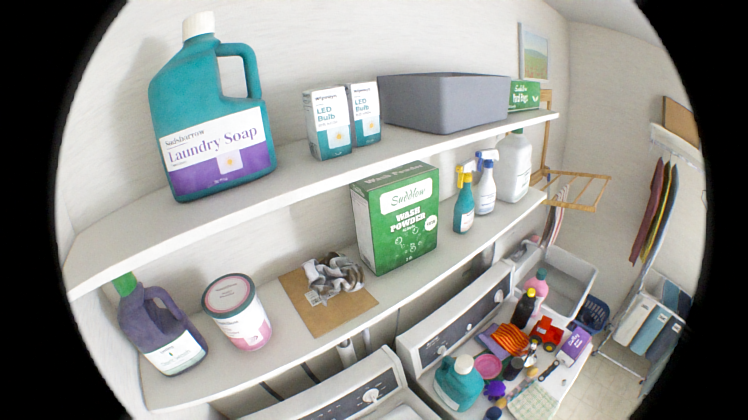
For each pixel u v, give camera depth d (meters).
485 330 1.108
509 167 0.886
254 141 0.374
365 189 0.573
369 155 0.451
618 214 1.498
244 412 0.792
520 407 0.732
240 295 0.458
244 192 0.363
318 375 0.966
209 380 0.401
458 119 0.535
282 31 0.474
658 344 0.908
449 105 0.501
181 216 0.314
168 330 0.374
